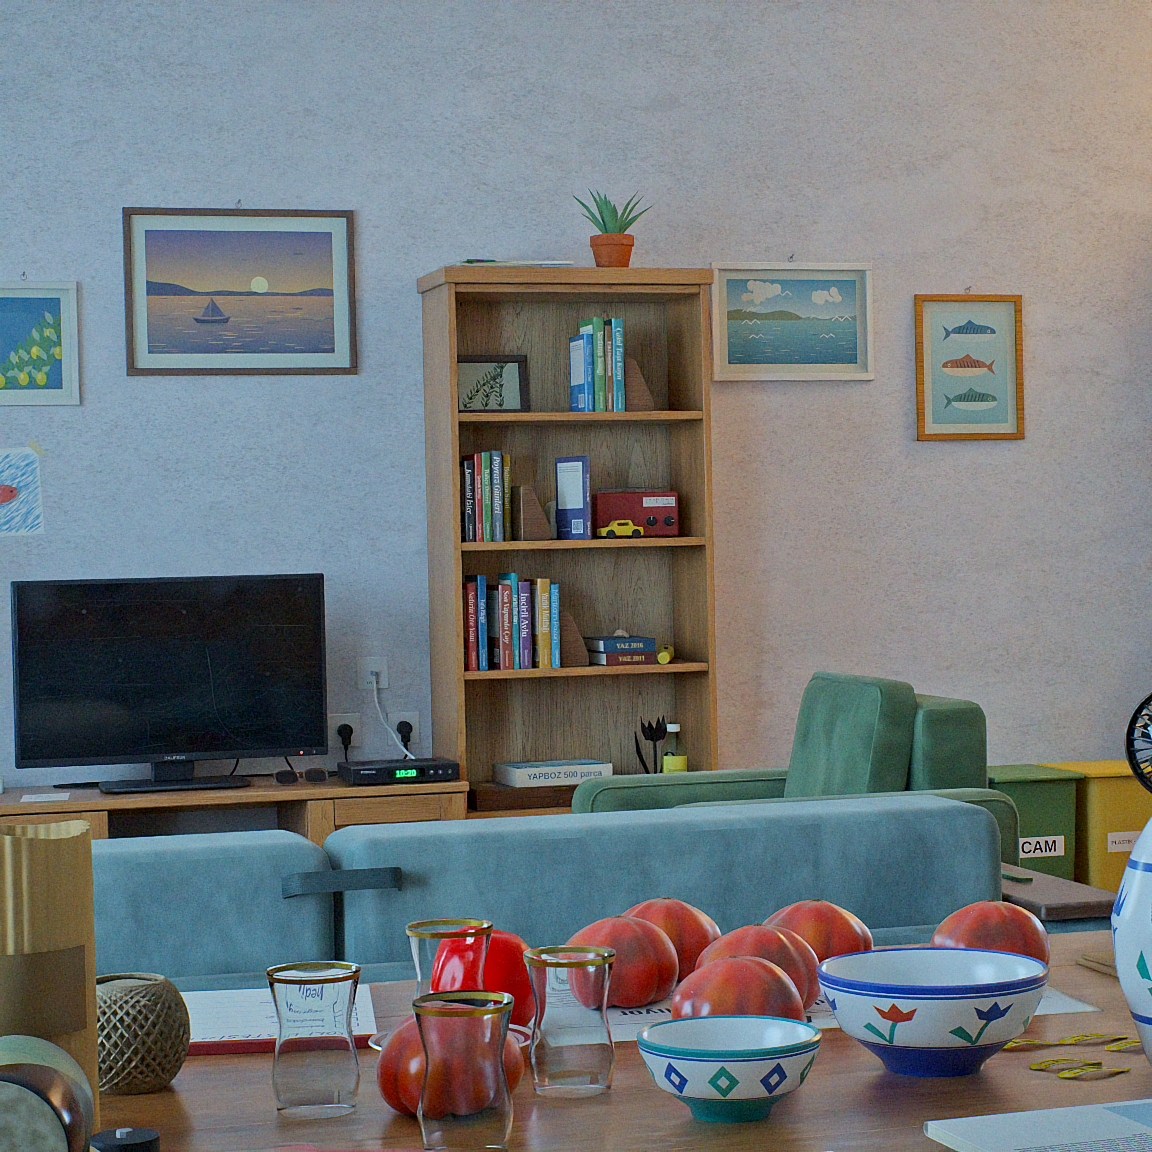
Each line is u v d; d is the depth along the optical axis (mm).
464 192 6431
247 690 6046
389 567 6388
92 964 1476
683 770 6366
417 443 6405
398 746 6400
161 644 5988
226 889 2971
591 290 6227
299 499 6323
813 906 1936
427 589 6416
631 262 6556
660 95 6572
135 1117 1546
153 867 2954
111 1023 1597
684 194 6594
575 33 6507
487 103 6445
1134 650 6968
